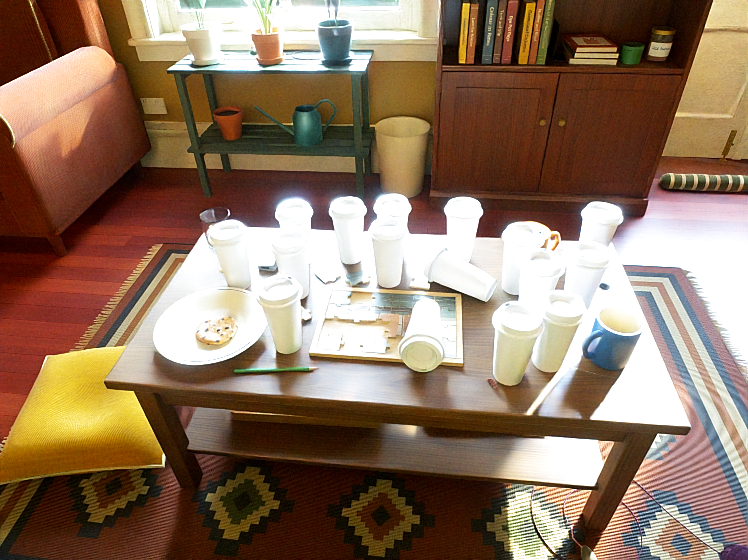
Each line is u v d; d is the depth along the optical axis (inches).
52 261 79.58
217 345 40.11
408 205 45.46
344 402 35.78
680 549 43.00
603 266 38.12
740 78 90.78
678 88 72.38
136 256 79.95
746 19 84.64
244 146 88.52
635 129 76.72
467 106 77.73
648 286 70.30
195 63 81.07
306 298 44.57
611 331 35.07
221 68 79.48
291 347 39.02
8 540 45.19
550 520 45.40
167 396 40.62
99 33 83.88
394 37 83.83
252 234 52.81
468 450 45.02
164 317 41.95
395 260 43.32
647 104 74.26
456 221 44.55
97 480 49.70
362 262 48.45
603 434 37.05
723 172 95.44
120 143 88.71
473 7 70.23
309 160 99.77
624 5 76.73
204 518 46.47
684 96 93.70
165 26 91.30
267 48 78.49
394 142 84.58
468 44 73.27
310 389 36.66
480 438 45.94
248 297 43.73
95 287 74.09
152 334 41.57
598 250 39.44
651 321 64.88
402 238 41.93
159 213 90.13
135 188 97.84
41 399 50.66
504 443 45.45
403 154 85.76
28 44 80.33
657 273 72.48
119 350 55.91
